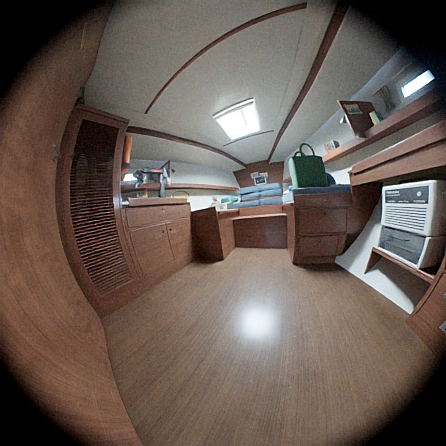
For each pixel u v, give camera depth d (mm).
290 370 95
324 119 472
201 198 1896
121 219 488
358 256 328
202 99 574
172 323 350
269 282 596
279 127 981
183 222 1029
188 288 653
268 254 1015
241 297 520
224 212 1089
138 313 367
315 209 560
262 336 257
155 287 649
